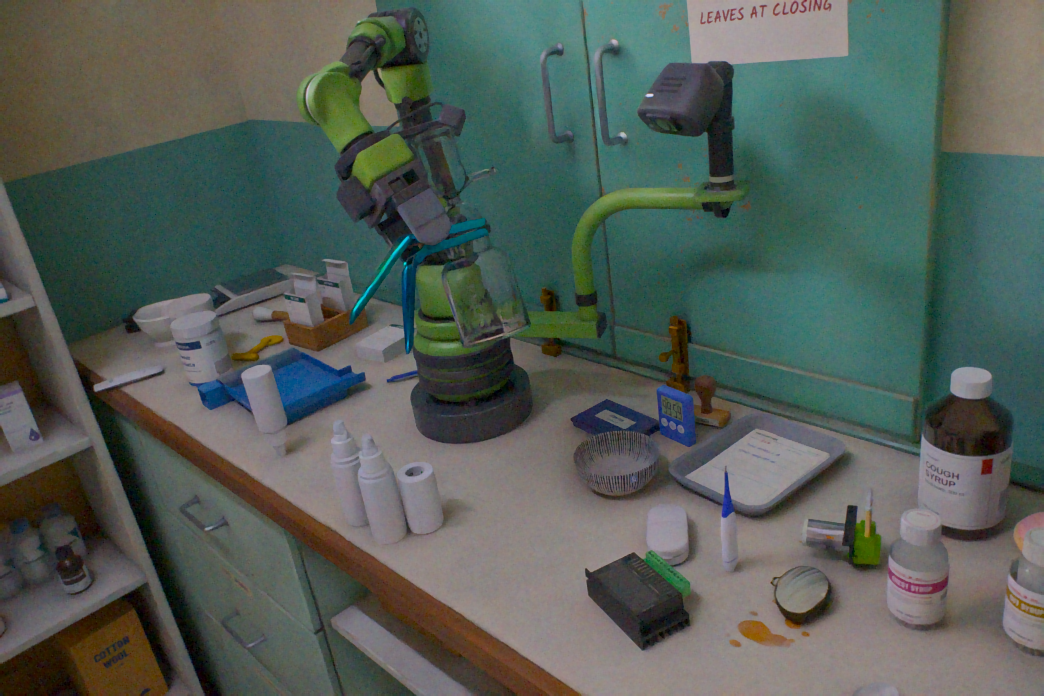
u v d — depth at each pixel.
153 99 1.855
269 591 1.421
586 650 0.818
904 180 0.918
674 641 0.813
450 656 1.231
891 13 0.862
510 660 0.820
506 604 0.893
